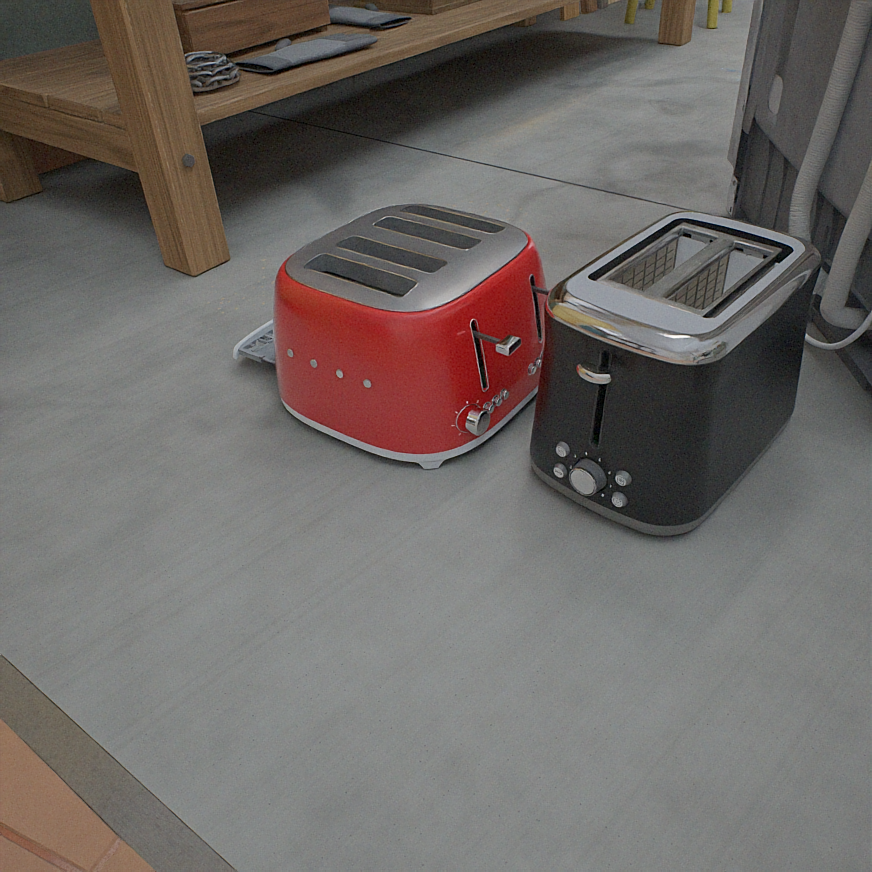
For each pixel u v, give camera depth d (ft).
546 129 5.343
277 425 2.796
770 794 1.705
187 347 3.231
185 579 2.236
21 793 1.751
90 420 2.850
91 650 2.051
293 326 2.537
